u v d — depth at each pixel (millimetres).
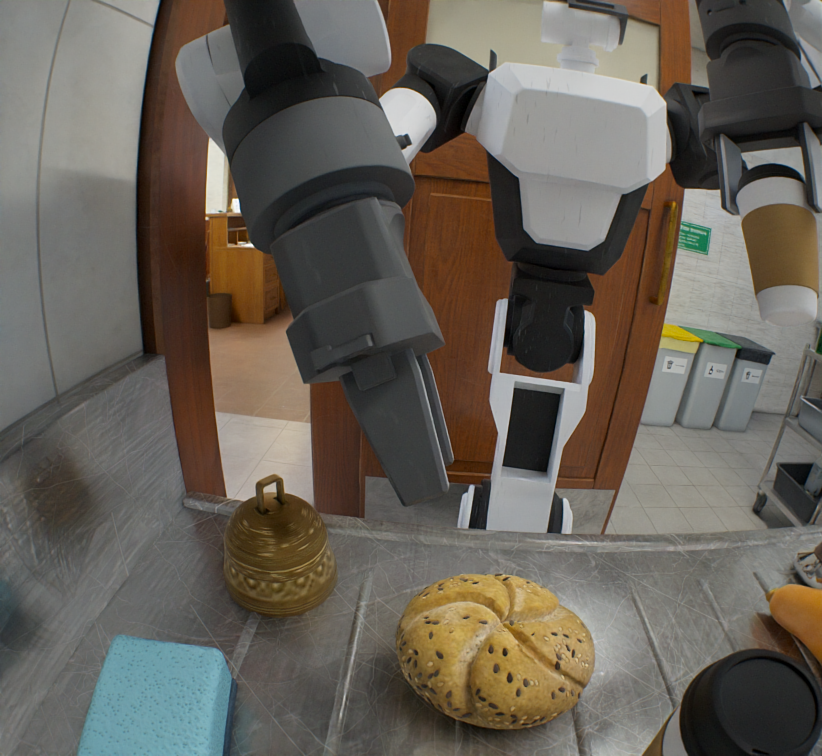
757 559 307
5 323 163
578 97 482
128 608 226
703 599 271
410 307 163
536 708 167
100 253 237
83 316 230
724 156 259
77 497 205
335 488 1588
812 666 185
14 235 158
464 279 1271
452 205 1196
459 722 190
